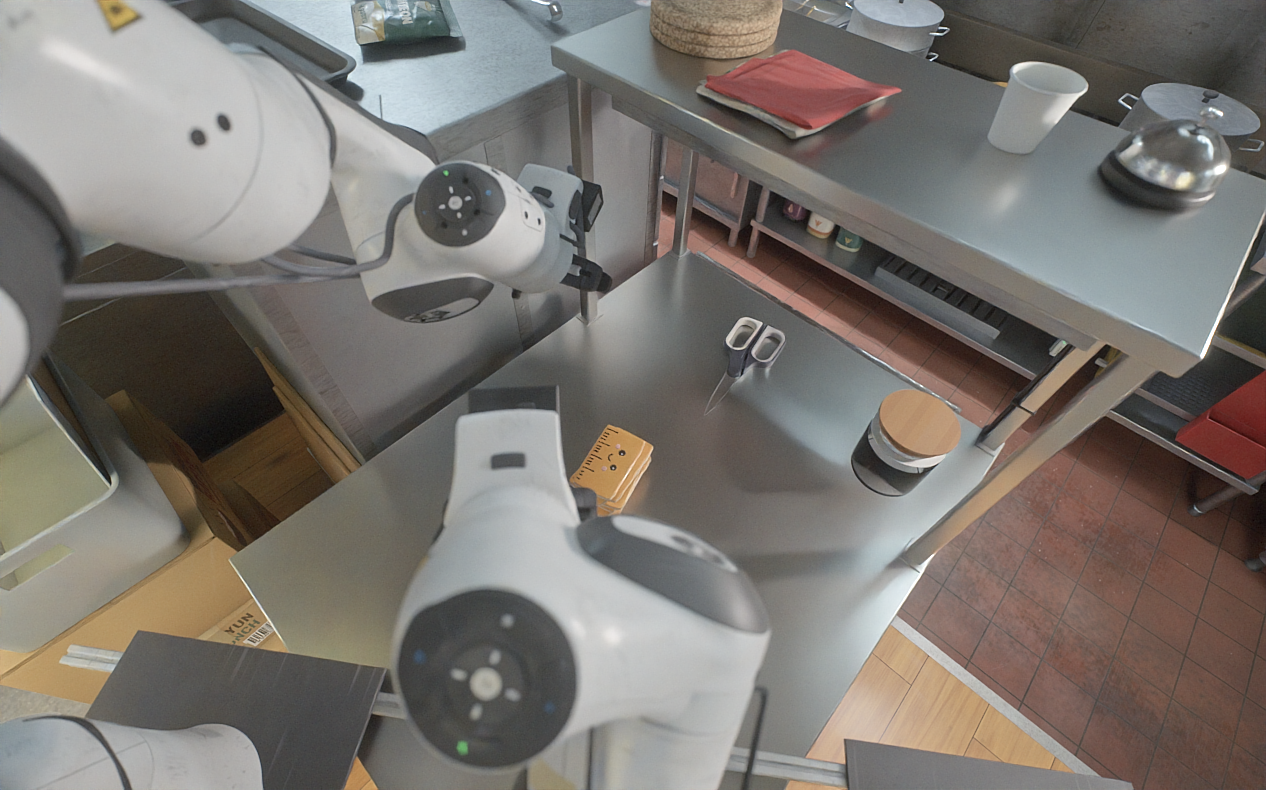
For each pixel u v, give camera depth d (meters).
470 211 0.446
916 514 0.795
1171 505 1.931
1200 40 1.683
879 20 1.815
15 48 0.187
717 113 0.562
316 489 1.596
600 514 0.763
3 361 0.174
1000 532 1.855
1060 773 0.594
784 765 0.599
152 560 0.812
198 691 0.617
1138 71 1.794
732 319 1.011
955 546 1.822
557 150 0.804
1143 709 1.556
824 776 0.591
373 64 0.732
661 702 0.244
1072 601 1.727
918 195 0.488
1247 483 1.738
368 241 0.496
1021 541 1.838
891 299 2.230
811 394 0.916
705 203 2.627
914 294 2.221
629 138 0.903
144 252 1.337
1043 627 1.679
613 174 0.925
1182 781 1.459
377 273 0.495
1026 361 2.037
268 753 0.585
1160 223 0.474
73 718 0.416
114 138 0.219
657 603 0.256
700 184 2.587
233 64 0.268
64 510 0.877
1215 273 0.438
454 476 0.348
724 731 0.267
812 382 0.931
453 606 0.214
